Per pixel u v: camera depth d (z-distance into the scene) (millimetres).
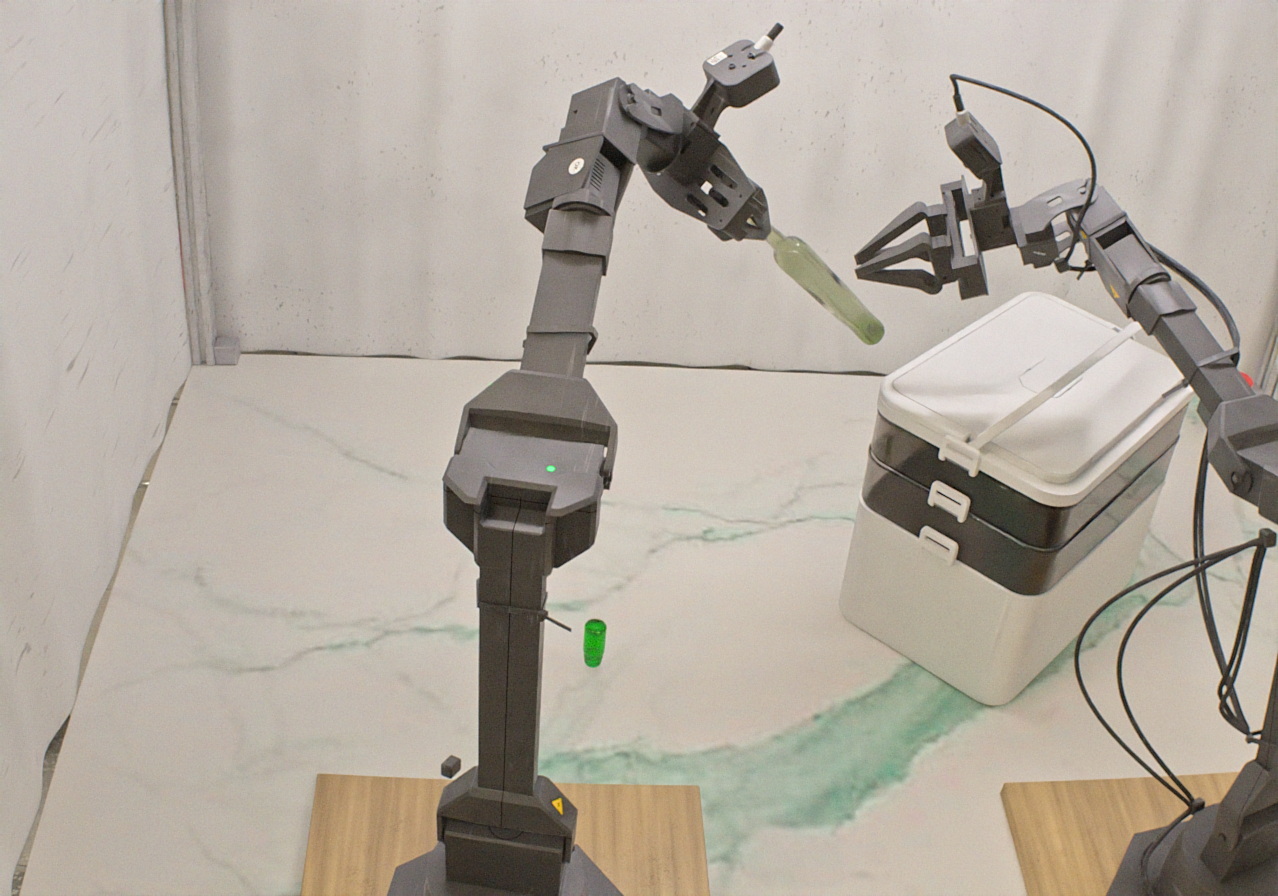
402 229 1779
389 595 1503
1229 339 1891
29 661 1235
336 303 1831
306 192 1745
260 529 1577
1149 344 1890
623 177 1053
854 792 1316
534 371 967
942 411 1335
